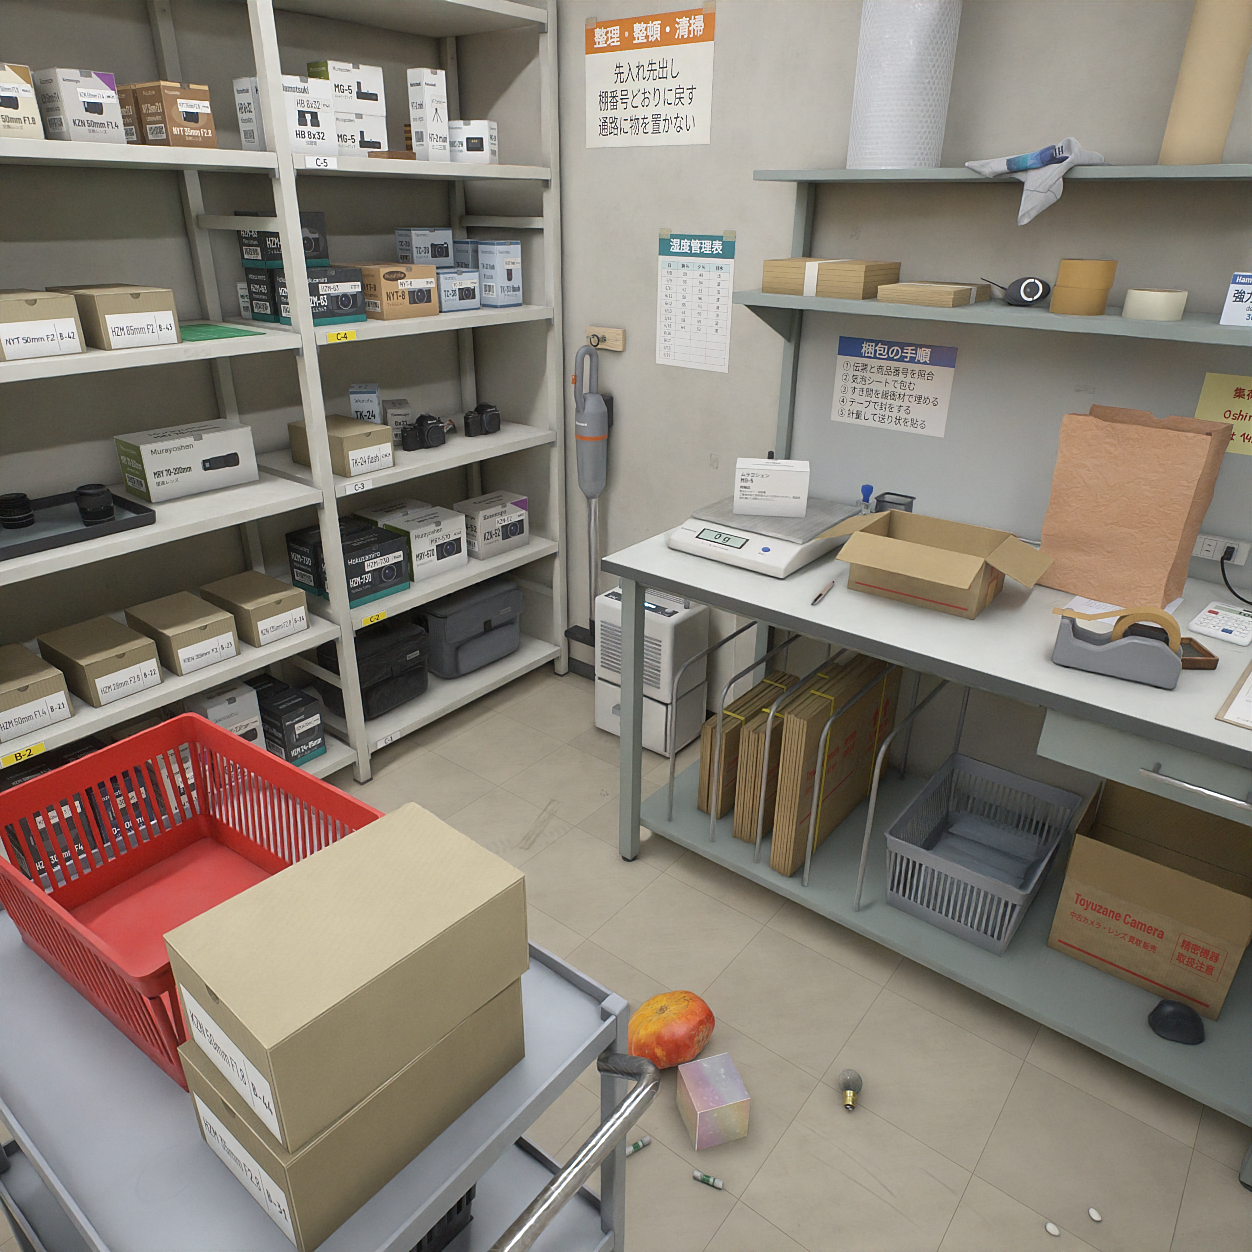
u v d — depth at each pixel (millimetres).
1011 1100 1755
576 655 3298
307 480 2393
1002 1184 1604
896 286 1907
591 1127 1693
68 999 927
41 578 2252
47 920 865
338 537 2375
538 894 2263
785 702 2249
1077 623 1732
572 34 2481
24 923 947
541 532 3201
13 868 854
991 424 2109
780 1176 1612
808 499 2207
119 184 2152
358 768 2658
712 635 2868
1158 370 1868
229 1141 734
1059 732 1531
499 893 762
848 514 2103
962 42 1914
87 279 2154
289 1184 666
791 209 2260
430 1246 1007
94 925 1017
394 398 2939
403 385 2953
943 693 2434
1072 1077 1804
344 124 2297
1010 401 2067
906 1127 1701
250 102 2124
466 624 2974
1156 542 1718
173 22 2150
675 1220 1540
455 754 2834
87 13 2012
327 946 703
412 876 777
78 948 838
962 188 2005
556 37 2494
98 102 1748
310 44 2417
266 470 2505
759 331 2423
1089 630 1588
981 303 1923
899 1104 1745
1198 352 1816
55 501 2133
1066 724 1519
